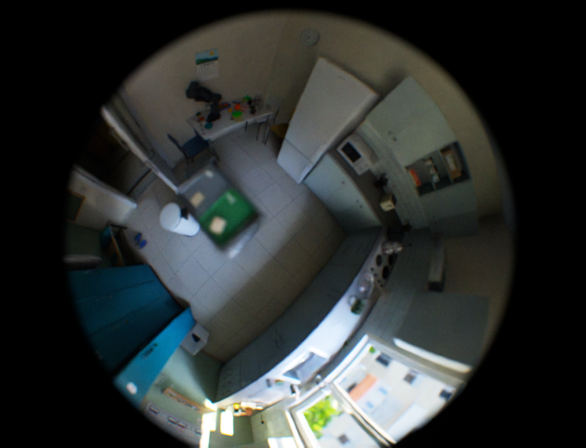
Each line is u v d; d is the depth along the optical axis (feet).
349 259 5.103
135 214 3.617
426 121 1.165
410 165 2.888
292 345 3.256
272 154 6.585
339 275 4.783
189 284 4.544
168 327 2.237
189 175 2.971
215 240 2.735
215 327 4.619
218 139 5.607
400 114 1.646
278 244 6.125
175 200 4.650
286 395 2.240
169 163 4.147
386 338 2.530
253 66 2.212
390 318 3.004
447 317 0.984
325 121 2.922
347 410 1.122
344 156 4.193
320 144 3.822
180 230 3.614
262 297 5.583
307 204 6.872
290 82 3.273
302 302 5.113
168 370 1.559
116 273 1.532
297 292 6.141
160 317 2.512
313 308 4.277
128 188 3.319
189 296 4.451
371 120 2.509
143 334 1.364
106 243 1.711
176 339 2.341
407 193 4.069
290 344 3.349
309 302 4.769
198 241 4.941
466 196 1.268
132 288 2.010
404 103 1.267
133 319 1.358
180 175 4.780
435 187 2.366
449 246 2.400
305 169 5.231
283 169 6.680
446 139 0.994
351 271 4.390
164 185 4.416
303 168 5.463
